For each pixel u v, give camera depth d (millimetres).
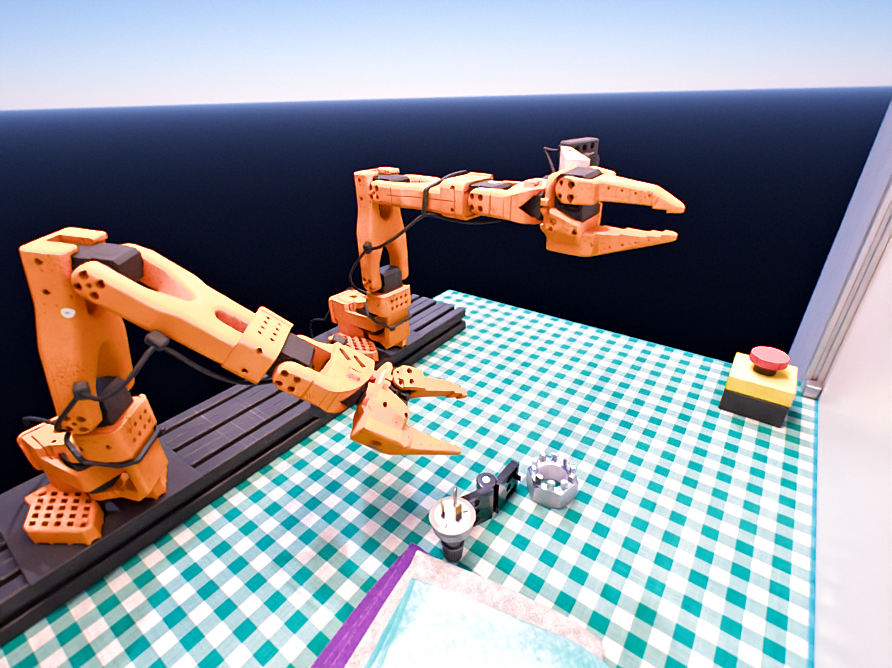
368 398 365
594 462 501
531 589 375
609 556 400
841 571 328
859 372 447
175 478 433
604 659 328
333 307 641
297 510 453
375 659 313
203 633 350
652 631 344
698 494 458
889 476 301
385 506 454
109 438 339
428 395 417
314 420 552
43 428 393
